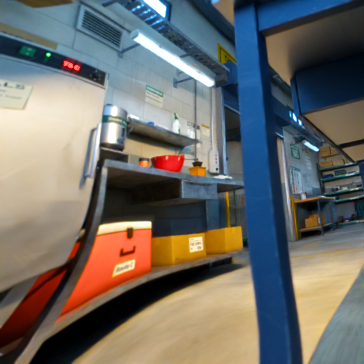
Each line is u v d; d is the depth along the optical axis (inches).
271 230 15.00
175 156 87.24
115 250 63.17
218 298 64.14
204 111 151.87
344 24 25.26
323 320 41.46
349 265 85.20
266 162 16.35
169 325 52.63
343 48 28.96
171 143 120.52
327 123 36.66
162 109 121.03
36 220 47.86
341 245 141.29
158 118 117.31
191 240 89.16
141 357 45.99
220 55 189.08
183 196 83.62
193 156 133.90
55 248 49.07
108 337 61.29
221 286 78.34
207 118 152.99
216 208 140.74
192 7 169.93
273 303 13.70
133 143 100.66
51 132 50.82
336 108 31.85
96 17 95.59
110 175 71.26
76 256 54.22
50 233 48.75
